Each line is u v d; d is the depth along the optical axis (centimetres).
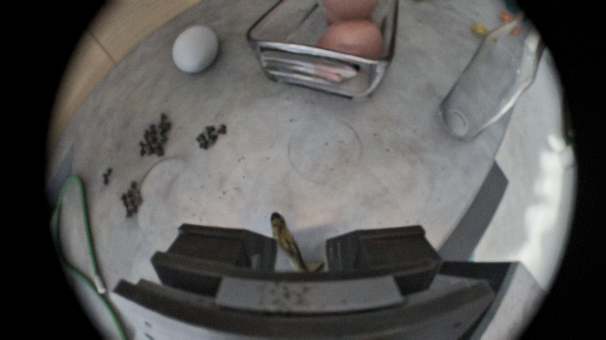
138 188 18.4
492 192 103.9
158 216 17.3
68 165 23.4
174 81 23.5
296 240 16.5
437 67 22.8
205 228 6.3
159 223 17.1
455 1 34.5
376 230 6.6
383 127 19.6
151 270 15.4
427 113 20.1
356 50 16.5
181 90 22.7
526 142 116.2
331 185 17.9
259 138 19.6
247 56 23.8
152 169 19.1
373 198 17.4
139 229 16.8
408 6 29.4
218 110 21.0
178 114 21.3
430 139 19.1
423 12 28.9
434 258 5.2
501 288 12.0
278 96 21.2
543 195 98.4
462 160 18.2
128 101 23.5
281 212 17.3
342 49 16.6
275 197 17.7
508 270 12.7
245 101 21.2
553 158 109.3
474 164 18.0
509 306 10.1
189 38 17.9
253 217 17.2
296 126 19.9
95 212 17.4
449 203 16.9
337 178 18.1
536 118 126.2
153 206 17.7
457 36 26.4
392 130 19.5
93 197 18.1
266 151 19.1
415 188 17.5
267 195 17.8
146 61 26.9
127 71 27.0
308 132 19.6
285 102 20.9
